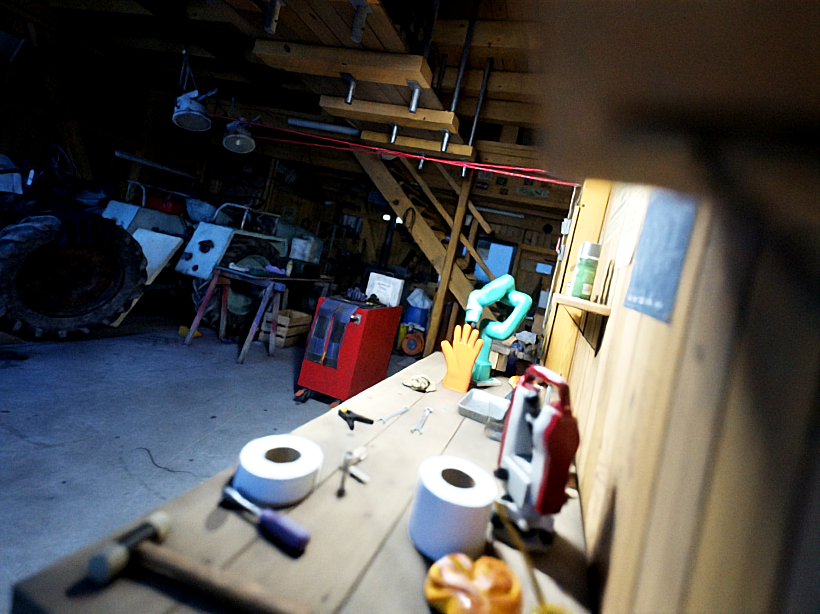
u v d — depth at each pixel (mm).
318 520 755
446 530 723
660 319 668
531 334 3195
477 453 1160
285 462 878
